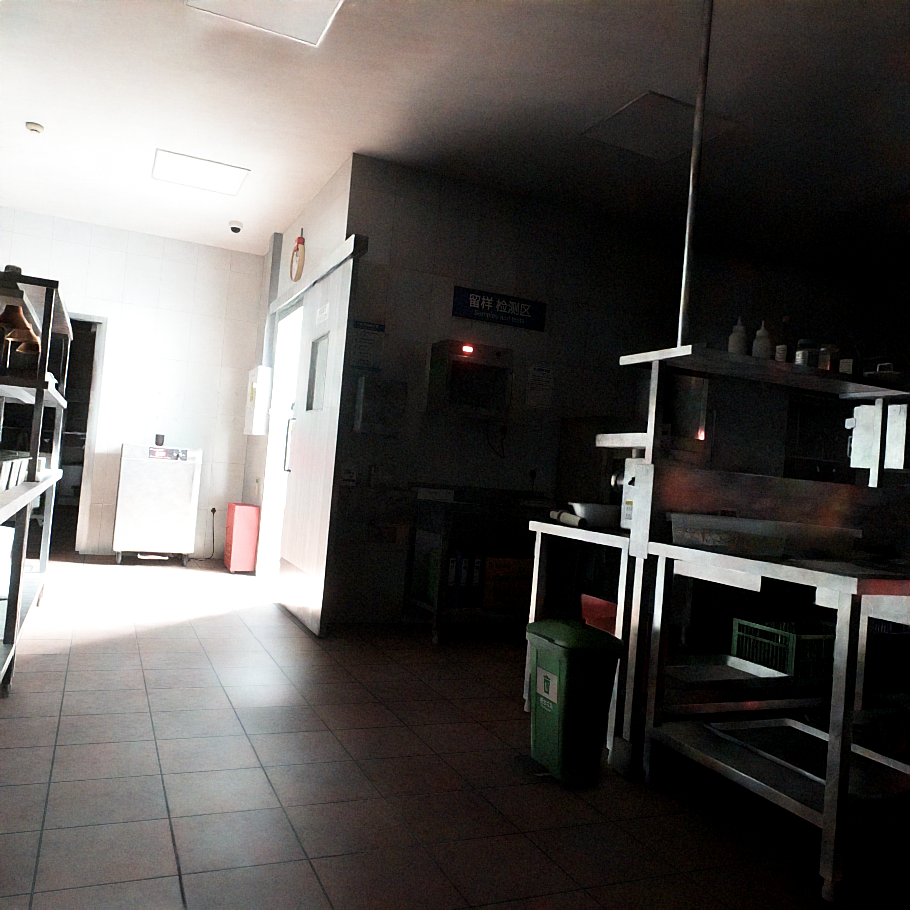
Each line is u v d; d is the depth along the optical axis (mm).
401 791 2370
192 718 2864
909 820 2033
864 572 2044
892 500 3122
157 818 2063
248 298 7435
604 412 5615
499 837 2121
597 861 2032
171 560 6956
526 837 2135
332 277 4752
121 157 5256
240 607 5054
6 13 3590
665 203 5253
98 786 2226
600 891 1883
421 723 3028
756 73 3560
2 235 6604
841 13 3076
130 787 2238
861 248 5823
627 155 4549
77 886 1715
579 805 2378
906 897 1980
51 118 4717
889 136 4050
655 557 2648
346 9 3332
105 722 2746
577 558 4859
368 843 2024
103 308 6925
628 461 2992
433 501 4664
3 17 3627
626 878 1956
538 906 1793
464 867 1942
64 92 4351
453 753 2731
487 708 3299
